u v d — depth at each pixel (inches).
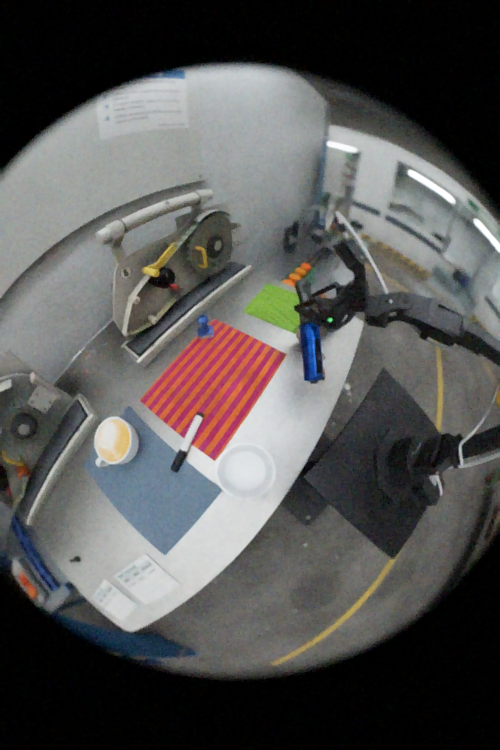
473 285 96.92
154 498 12.31
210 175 15.81
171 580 8.31
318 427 14.96
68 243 9.54
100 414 16.00
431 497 9.06
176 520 11.45
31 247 6.29
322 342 19.39
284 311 21.72
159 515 11.58
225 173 16.98
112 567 8.14
